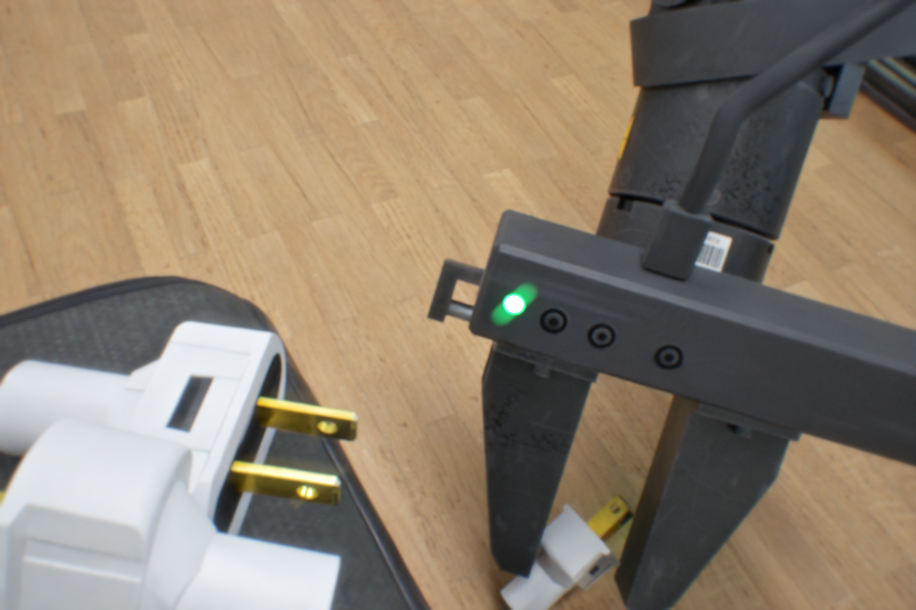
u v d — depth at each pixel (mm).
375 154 461
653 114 263
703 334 200
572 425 274
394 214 430
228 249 405
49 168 433
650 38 259
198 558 103
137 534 95
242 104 481
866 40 256
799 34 246
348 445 338
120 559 96
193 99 481
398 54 528
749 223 253
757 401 205
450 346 376
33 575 97
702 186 197
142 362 156
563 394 273
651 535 276
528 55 539
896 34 260
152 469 99
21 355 154
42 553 96
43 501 94
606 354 206
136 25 527
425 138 474
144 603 99
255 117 474
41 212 412
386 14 559
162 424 124
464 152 468
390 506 322
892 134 512
